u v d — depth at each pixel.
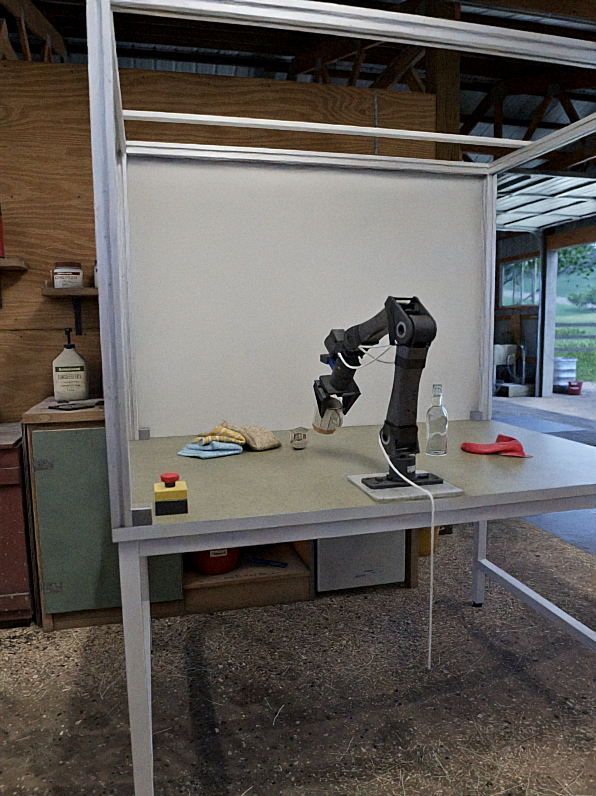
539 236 9.564
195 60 6.375
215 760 1.633
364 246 2.247
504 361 10.464
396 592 2.682
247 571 2.593
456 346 2.395
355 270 2.250
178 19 4.876
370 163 2.173
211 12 1.089
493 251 2.341
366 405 2.328
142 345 2.087
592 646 1.833
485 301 2.362
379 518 1.307
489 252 2.338
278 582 2.564
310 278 2.210
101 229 1.083
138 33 5.367
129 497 1.155
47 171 2.680
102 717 1.821
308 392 2.262
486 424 2.320
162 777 1.569
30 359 2.762
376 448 1.890
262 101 2.869
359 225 2.232
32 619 2.457
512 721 1.775
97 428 2.277
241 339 2.173
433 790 1.512
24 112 2.626
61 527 2.289
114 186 1.080
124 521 1.159
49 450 2.244
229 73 6.738
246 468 1.643
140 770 1.239
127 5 1.057
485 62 6.142
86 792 1.514
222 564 2.553
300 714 1.832
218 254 2.115
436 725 1.765
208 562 2.541
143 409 2.115
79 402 2.546
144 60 6.419
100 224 1.082
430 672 2.043
